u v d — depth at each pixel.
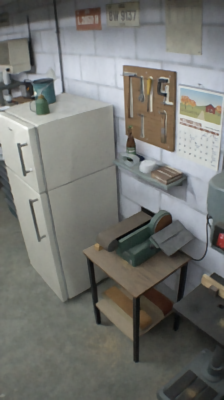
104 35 1.872
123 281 1.680
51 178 1.934
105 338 2.169
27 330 2.250
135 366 1.951
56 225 2.100
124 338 2.159
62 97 2.293
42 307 2.451
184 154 1.707
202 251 1.869
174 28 1.436
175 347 2.057
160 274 1.707
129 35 1.703
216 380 1.701
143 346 2.088
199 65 1.415
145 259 1.804
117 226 1.777
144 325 1.893
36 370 1.946
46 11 2.298
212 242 1.002
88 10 1.895
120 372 1.917
